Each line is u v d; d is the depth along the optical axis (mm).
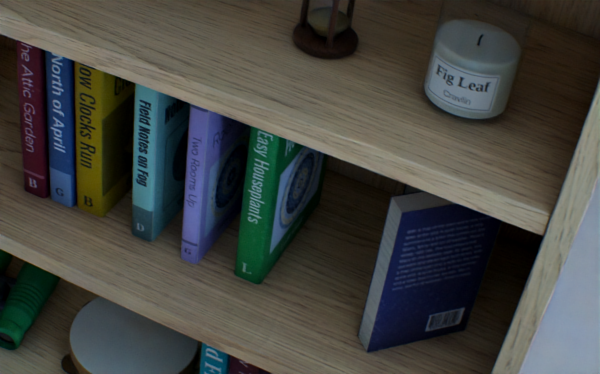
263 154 903
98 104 958
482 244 906
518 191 727
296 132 769
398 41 870
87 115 973
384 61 842
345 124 765
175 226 1054
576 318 1163
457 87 765
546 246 723
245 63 814
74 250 1008
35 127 1004
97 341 1242
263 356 936
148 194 992
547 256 727
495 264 1067
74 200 1056
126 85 990
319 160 1044
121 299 981
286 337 953
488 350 969
